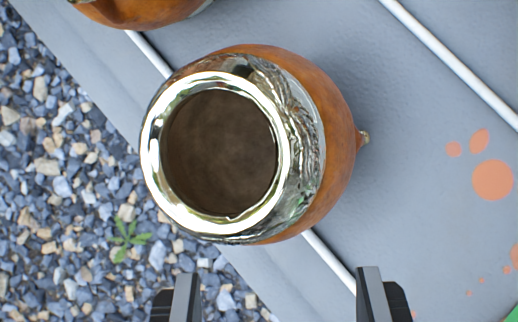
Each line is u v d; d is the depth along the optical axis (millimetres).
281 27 449
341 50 438
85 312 1404
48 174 1400
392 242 439
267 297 468
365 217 443
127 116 487
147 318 1365
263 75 340
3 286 1447
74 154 1379
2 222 1445
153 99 356
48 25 500
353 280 444
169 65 474
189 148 408
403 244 437
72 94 1370
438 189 428
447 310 433
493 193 418
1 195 1444
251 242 356
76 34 494
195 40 467
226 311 1304
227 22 459
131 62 483
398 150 433
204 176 412
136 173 1337
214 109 414
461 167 423
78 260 1397
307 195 346
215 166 418
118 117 489
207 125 415
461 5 415
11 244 1440
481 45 413
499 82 412
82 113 1366
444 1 418
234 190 417
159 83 478
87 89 496
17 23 1395
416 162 431
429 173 429
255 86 335
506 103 412
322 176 353
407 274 438
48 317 1426
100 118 1351
